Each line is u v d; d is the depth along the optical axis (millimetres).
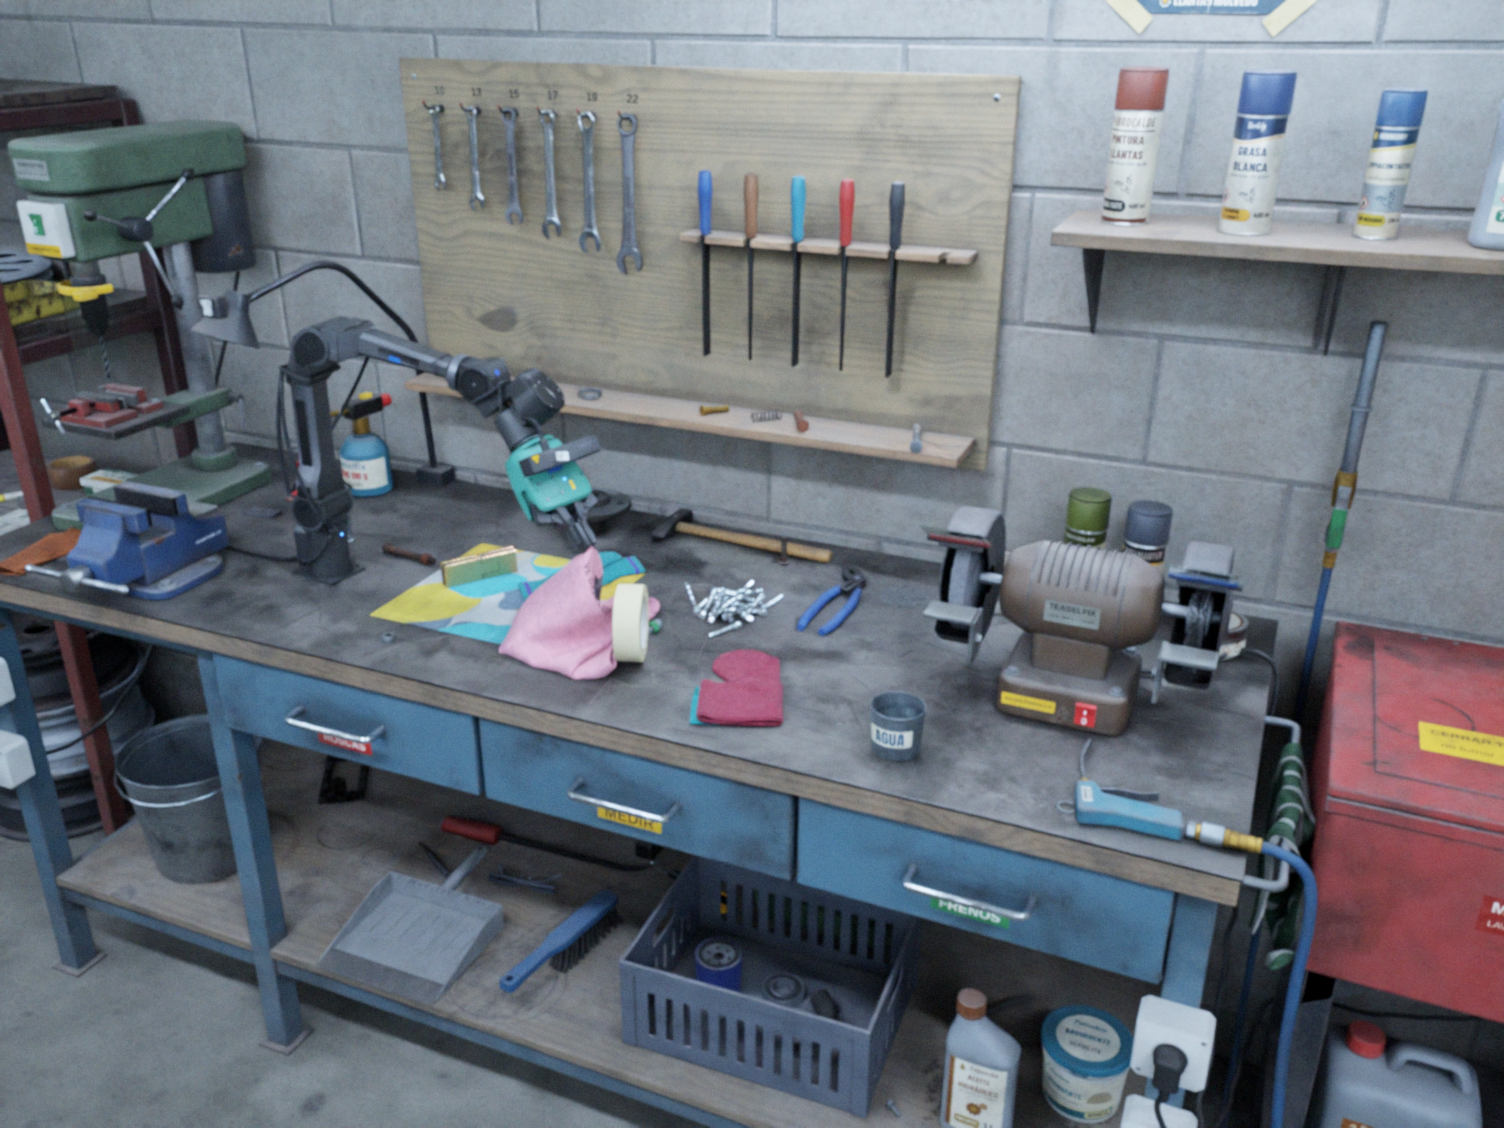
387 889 2417
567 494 1898
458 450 2563
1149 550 1914
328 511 2104
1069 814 1538
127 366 2846
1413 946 1587
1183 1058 1537
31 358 2424
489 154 2258
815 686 1833
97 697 2688
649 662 1898
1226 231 1715
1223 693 1817
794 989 2170
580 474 1927
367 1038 2415
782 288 2130
